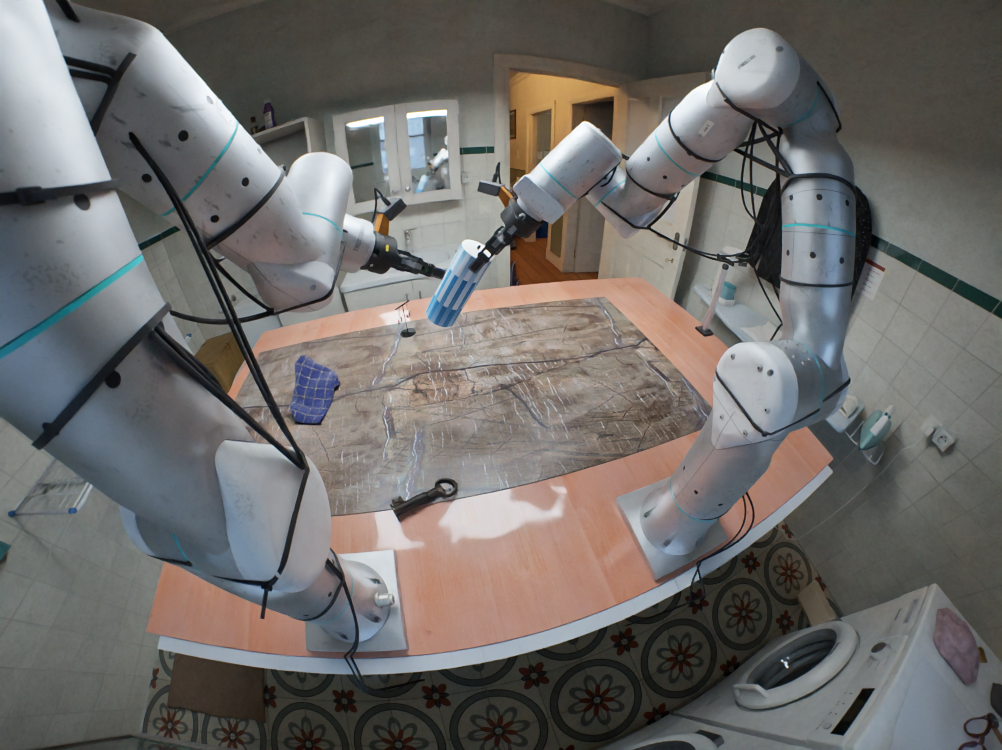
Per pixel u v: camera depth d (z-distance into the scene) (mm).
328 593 285
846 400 729
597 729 640
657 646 887
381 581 445
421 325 1130
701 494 390
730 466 334
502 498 617
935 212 339
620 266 2169
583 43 1234
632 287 1409
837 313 224
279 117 1096
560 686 805
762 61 147
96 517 541
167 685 450
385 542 530
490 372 921
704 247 1610
